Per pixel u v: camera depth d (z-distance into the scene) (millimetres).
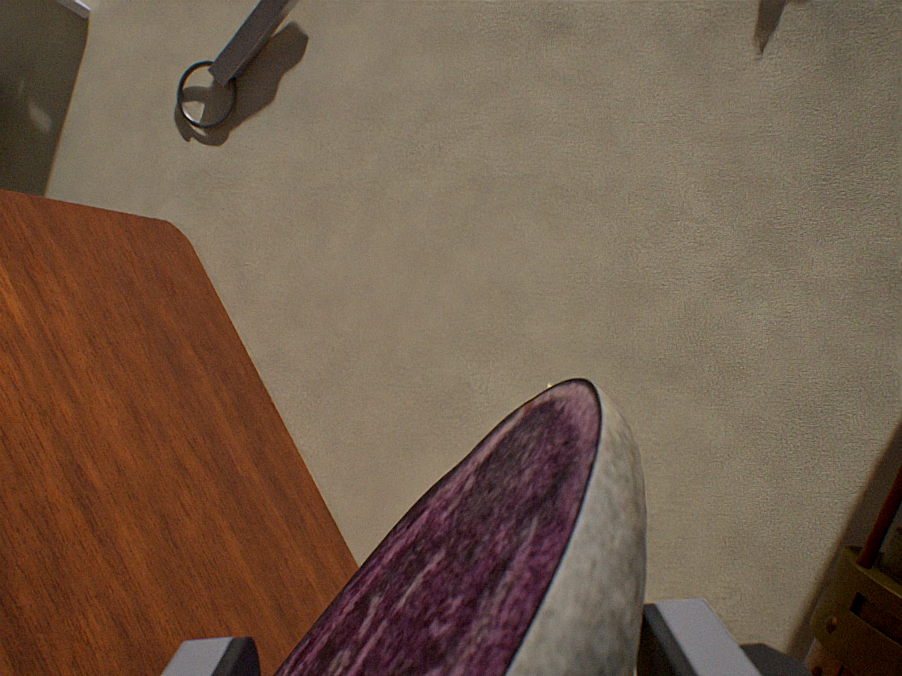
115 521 278
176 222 426
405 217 399
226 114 415
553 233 384
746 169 364
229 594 311
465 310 394
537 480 96
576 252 382
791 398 362
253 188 416
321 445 411
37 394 276
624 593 85
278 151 413
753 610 368
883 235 353
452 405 396
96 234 353
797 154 360
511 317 389
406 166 399
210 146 421
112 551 270
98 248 349
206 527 319
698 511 372
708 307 369
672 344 373
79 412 289
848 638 294
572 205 381
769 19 361
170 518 303
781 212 361
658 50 371
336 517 411
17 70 445
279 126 413
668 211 372
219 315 411
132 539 281
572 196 381
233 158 418
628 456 92
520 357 388
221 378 383
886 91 351
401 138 399
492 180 389
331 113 406
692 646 84
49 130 442
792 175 360
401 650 97
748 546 368
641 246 375
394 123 399
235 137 418
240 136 417
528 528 90
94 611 252
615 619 83
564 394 105
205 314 400
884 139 352
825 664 304
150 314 359
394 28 398
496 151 389
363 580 123
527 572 85
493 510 101
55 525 255
